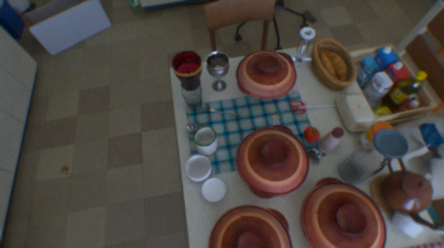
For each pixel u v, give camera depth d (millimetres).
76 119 1963
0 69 1702
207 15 1276
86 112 1989
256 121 1019
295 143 874
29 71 1991
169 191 1671
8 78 1759
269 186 816
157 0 2360
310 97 1064
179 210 1612
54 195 1692
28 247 1548
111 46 2313
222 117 1034
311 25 2329
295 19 2374
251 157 849
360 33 2257
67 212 1636
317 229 747
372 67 1269
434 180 997
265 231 739
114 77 2142
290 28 2322
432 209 1111
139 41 2327
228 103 1064
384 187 809
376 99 1287
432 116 1845
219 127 1013
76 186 1714
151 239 1540
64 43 2278
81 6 2151
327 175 907
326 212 757
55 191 1704
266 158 820
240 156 877
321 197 789
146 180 1713
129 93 2057
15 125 1746
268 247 716
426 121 1062
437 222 1095
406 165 1089
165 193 1666
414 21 2297
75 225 1596
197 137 933
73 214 1629
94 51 2292
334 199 774
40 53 2310
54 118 1976
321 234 739
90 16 2256
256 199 879
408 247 790
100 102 2028
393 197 780
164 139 1850
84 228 1586
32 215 1637
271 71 986
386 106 1254
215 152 964
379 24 2298
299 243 809
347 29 2286
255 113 1036
